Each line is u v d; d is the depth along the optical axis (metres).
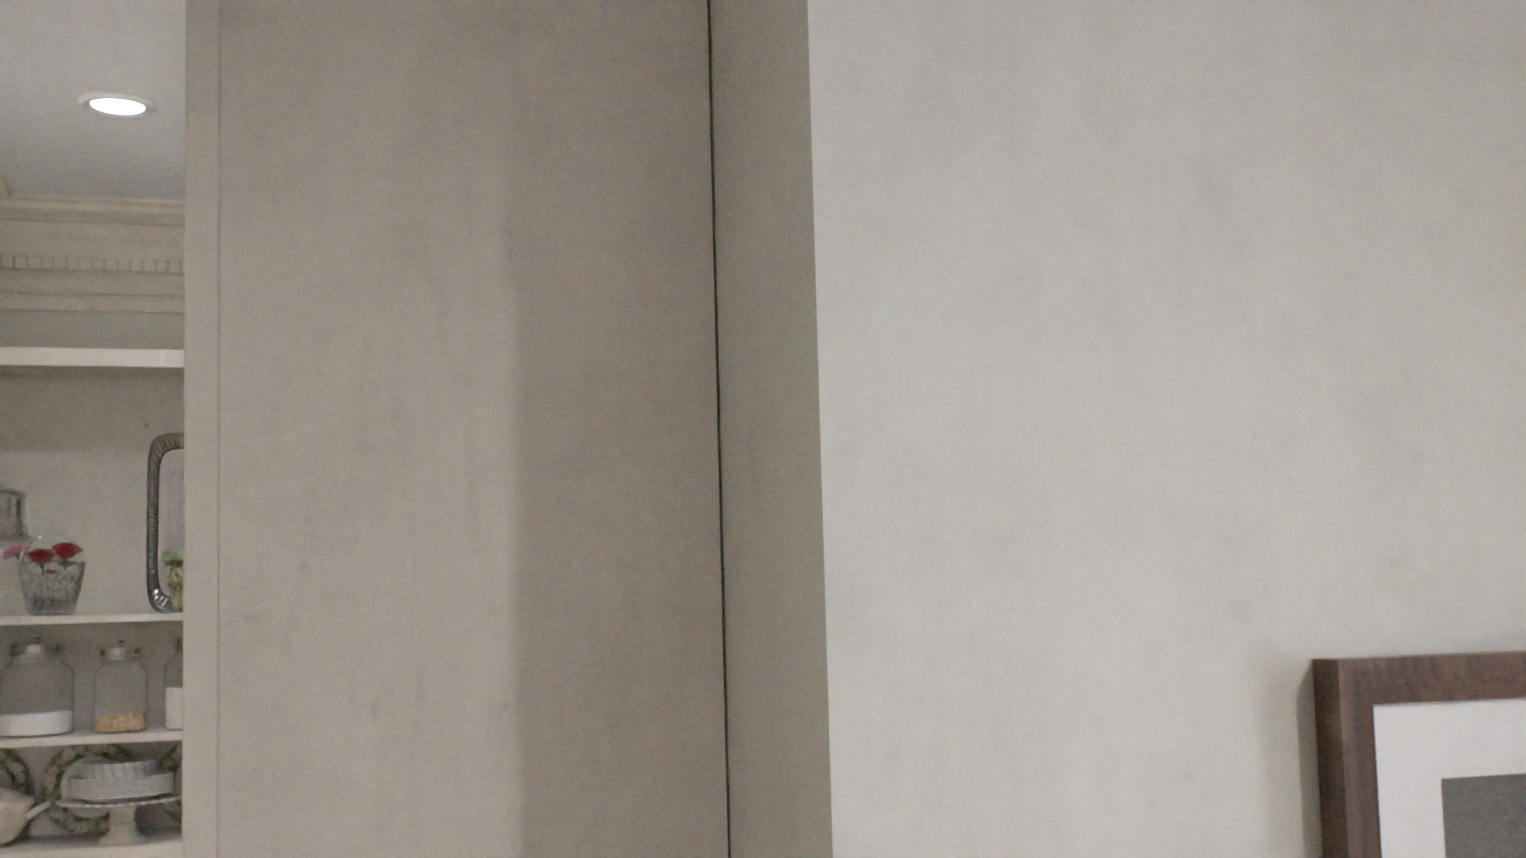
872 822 0.744
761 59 0.856
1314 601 0.817
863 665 0.750
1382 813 0.800
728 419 0.930
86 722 3.960
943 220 0.781
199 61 0.888
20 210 3.882
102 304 4.055
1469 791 0.814
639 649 0.924
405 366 0.903
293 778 0.867
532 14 0.941
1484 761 0.819
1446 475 0.845
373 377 0.898
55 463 3.994
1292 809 0.803
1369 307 0.842
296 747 0.869
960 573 0.767
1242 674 0.802
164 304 4.095
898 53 0.783
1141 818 0.780
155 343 4.095
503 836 0.894
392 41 0.918
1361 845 0.786
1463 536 0.844
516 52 0.936
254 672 0.867
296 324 0.889
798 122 0.788
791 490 0.802
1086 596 0.783
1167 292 0.810
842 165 0.769
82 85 3.028
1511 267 0.868
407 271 0.908
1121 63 0.815
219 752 0.858
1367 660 0.796
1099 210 0.804
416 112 0.918
